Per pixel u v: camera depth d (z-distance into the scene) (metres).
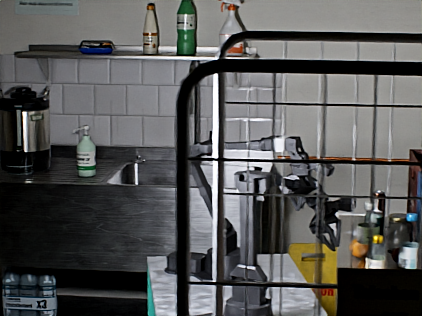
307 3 4.916
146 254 4.585
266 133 5.045
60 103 5.126
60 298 5.235
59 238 4.614
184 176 1.722
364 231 3.324
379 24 4.898
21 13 5.069
